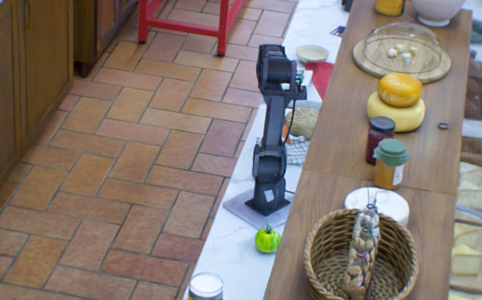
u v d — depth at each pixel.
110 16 5.659
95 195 4.775
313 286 2.109
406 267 2.232
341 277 2.252
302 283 2.236
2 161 4.533
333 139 2.704
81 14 5.429
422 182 2.575
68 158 4.995
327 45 3.994
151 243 4.521
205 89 5.606
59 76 5.071
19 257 4.388
